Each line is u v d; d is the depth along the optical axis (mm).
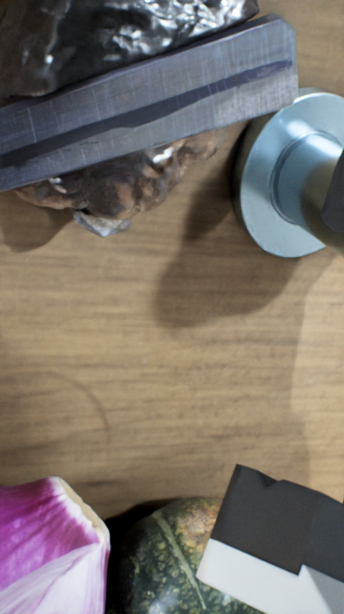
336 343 330
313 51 277
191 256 288
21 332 273
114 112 214
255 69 225
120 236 274
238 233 292
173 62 215
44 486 258
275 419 332
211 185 281
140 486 317
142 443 309
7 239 259
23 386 280
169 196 276
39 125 207
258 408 326
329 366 333
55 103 207
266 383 323
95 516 270
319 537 112
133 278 282
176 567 288
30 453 291
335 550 114
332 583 112
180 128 223
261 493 118
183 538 293
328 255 312
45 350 279
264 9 265
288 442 339
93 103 211
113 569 296
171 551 291
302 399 333
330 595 108
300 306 315
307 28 273
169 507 308
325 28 276
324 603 105
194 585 286
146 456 312
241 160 277
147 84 214
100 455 304
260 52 224
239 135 278
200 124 225
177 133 223
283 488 116
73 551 251
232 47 220
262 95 229
